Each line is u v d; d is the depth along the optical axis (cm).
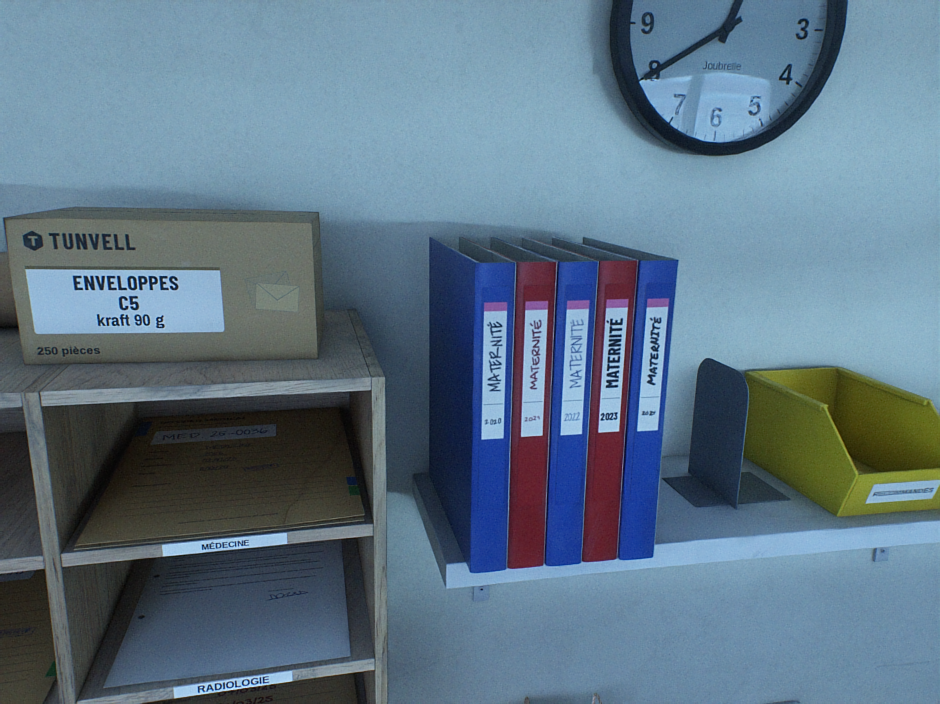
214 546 65.8
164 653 72.6
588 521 79.9
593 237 100.9
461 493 81.3
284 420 92.5
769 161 103.6
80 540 63.2
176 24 84.3
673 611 119.5
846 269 110.5
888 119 105.9
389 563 106.6
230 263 67.3
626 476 79.4
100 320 66.9
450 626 111.4
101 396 60.6
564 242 93.4
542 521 78.8
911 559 127.1
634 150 99.1
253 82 87.3
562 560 80.2
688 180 101.8
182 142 87.3
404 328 98.4
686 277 105.4
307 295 69.1
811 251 108.5
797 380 112.1
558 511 78.7
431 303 95.1
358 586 84.1
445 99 92.3
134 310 67.1
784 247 107.4
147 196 87.9
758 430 108.1
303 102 88.9
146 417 93.5
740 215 104.7
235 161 88.9
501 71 92.9
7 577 85.4
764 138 98.0
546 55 93.6
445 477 90.5
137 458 80.3
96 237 65.2
